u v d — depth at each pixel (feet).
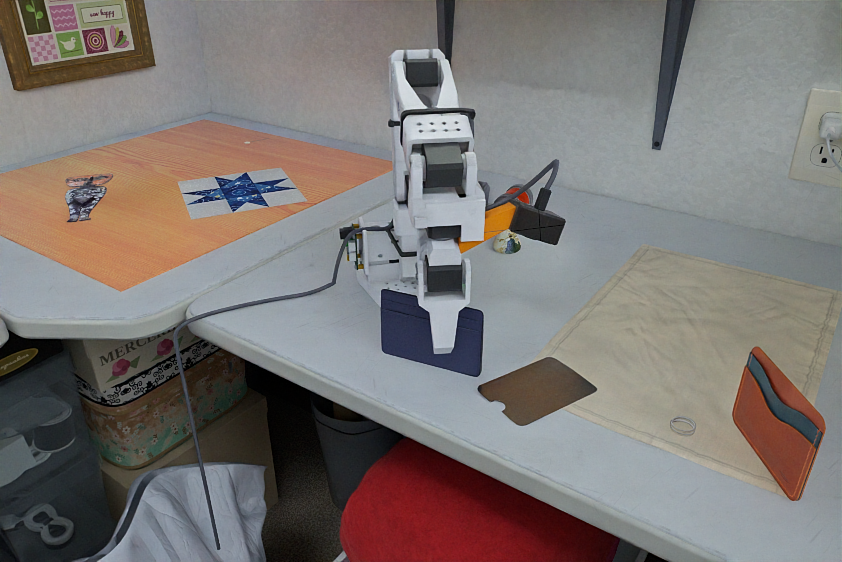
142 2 4.099
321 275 2.571
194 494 2.811
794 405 1.545
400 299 1.991
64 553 4.323
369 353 2.106
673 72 2.903
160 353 3.565
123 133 4.306
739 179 2.941
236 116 4.689
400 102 1.876
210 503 2.664
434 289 1.799
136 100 4.319
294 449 5.169
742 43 2.730
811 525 1.503
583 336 2.183
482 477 2.642
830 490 1.595
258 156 3.853
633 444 1.737
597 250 2.760
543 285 2.496
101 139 4.195
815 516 1.526
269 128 4.400
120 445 3.592
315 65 4.089
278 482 4.865
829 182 2.729
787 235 2.917
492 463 1.723
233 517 2.862
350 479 4.393
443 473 2.663
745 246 2.790
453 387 1.951
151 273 2.573
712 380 1.973
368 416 1.949
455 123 1.778
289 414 5.537
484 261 2.673
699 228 2.955
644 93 3.031
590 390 1.927
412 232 2.232
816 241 2.860
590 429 1.789
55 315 2.315
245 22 4.286
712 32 2.777
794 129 2.743
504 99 3.445
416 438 1.861
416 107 1.850
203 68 4.669
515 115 3.444
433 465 2.702
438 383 1.968
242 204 3.187
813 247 2.780
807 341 2.155
